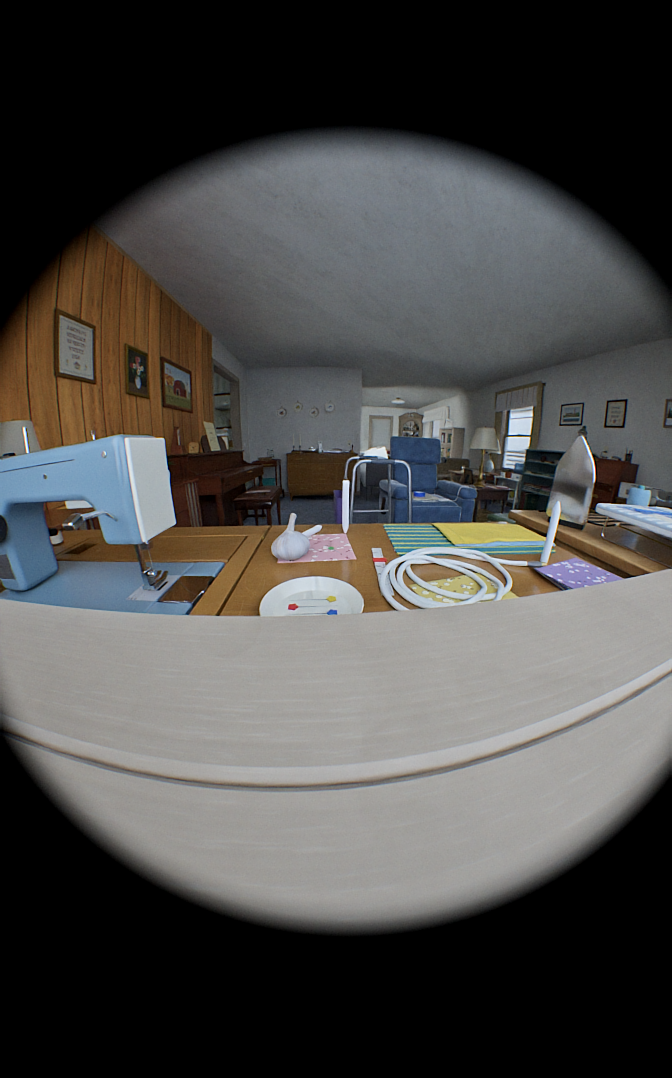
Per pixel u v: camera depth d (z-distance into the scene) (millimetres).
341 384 4394
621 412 2162
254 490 2618
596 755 55
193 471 1859
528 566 383
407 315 2328
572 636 113
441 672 100
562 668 94
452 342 2913
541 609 138
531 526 602
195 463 1887
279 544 377
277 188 822
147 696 79
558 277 1283
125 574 333
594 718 68
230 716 78
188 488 1651
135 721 68
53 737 53
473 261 1357
